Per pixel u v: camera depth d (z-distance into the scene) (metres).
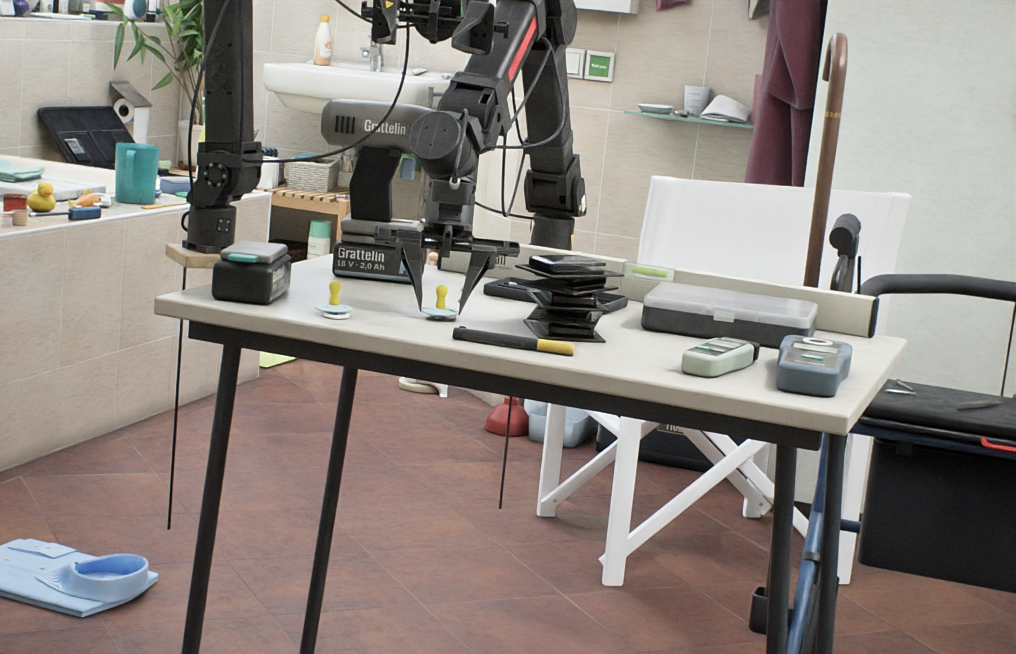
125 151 4.317
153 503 3.687
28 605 3.041
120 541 3.424
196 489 3.816
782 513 1.778
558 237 2.393
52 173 5.011
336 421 2.353
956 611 3.500
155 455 4.050
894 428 2.533
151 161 4.341
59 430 4.006
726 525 3.940
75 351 4.018
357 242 2.173
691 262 3.357
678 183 3.282
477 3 1.918
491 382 1.839
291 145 6.124
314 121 6.079
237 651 2.927
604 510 3.963
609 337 1.958
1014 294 2.672
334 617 3.128
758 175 4.057
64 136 5.438
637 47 4.568
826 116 2.419
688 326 2.006
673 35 4.529
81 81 5.639
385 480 4.031
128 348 4.242
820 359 1.791
